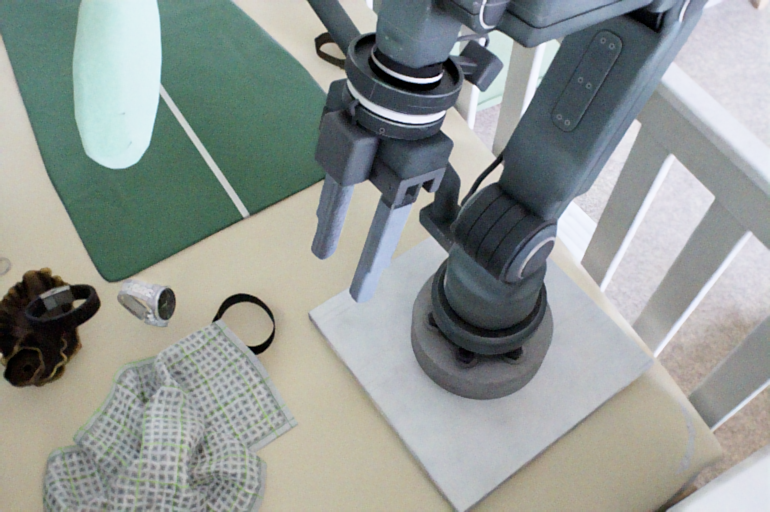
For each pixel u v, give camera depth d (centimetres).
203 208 89.1
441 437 72.6
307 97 99.6
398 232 47.8
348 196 50.8
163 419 70.2
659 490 72.2
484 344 67.5
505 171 58.4
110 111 22.7
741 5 205.9
